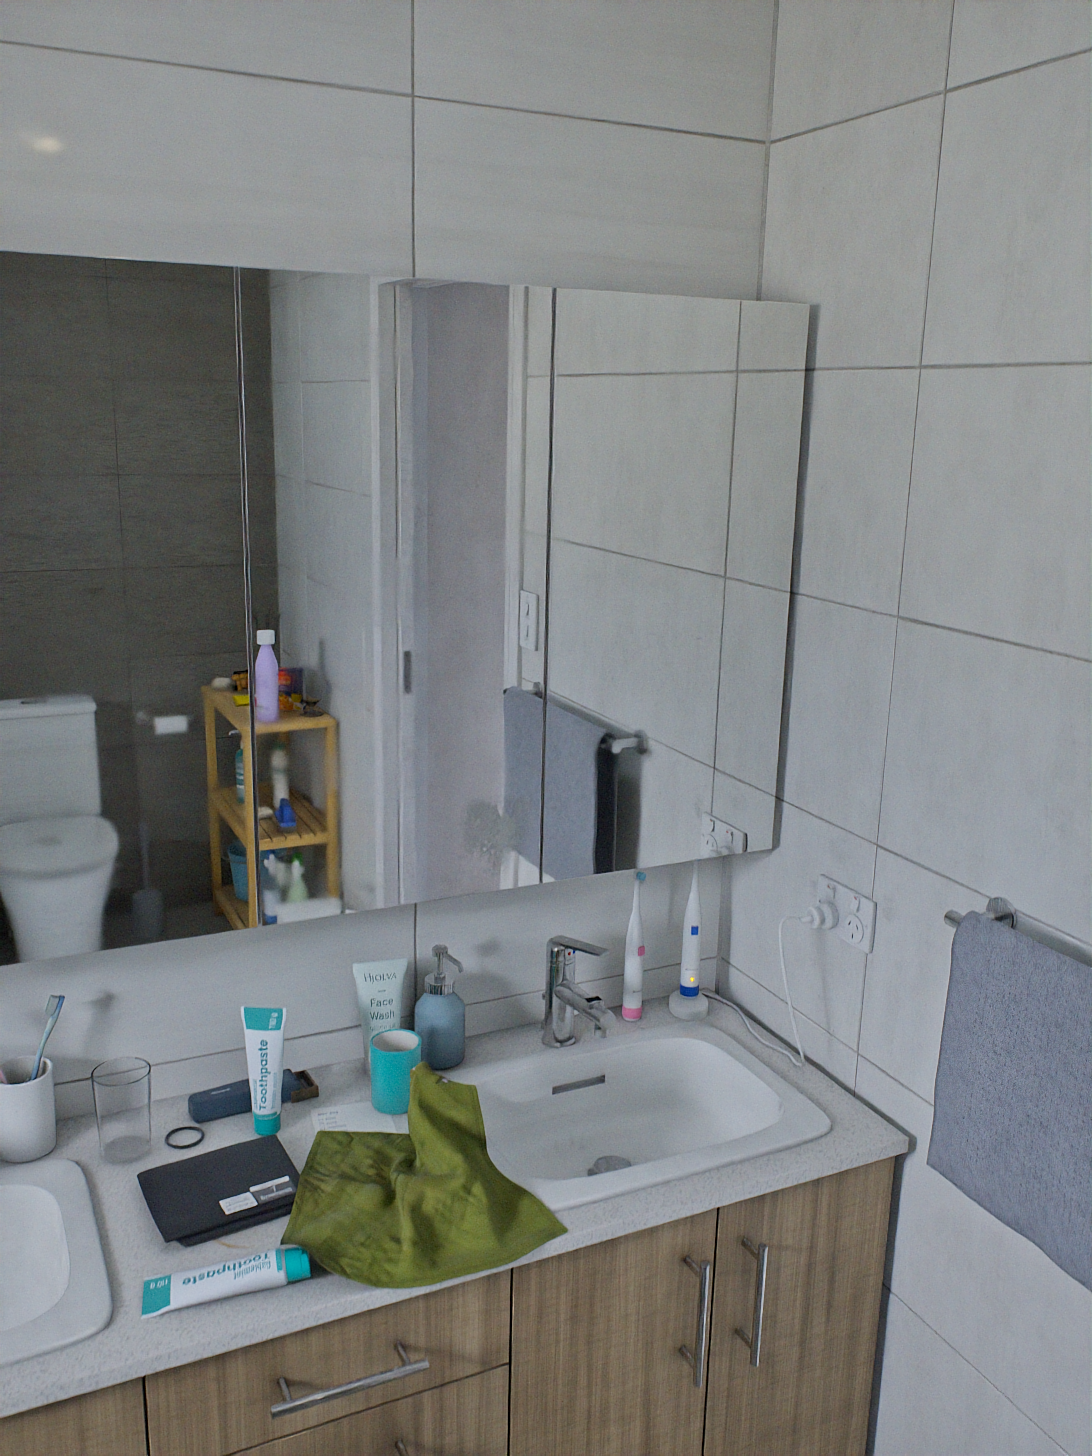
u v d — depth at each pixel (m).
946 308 1.479
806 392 1.726
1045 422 1.364
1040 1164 1.350
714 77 1.695
